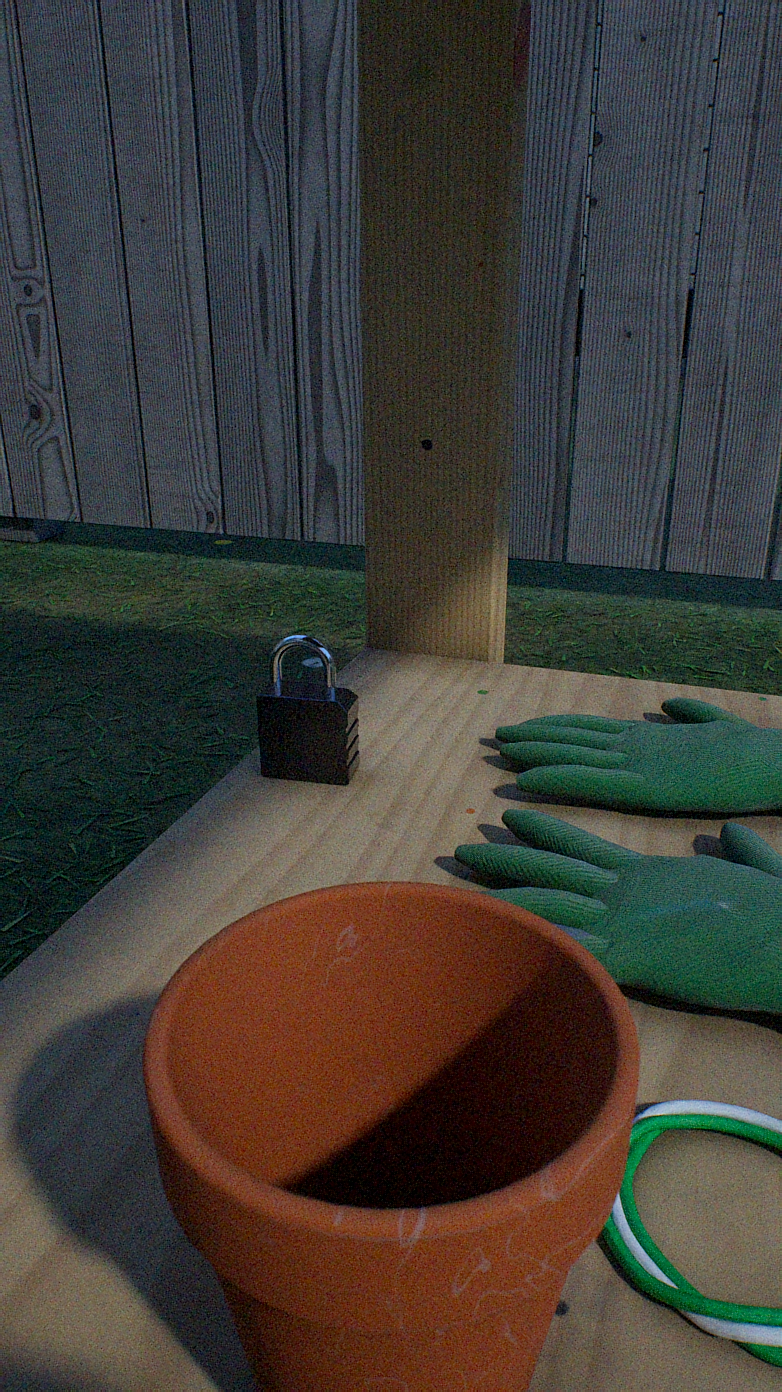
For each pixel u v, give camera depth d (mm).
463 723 552
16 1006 338
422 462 609
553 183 1313
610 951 339
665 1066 310
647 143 1260
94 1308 238
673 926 342
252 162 1436
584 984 192
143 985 347
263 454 1603
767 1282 243
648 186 1277
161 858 424
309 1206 143
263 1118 214
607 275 1332
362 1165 234
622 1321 234
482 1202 143
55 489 1767
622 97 1250
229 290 1520
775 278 1267
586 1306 238
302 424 1561
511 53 511
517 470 1472
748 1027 326
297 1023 218
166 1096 162
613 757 474
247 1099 209
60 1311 237
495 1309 151
